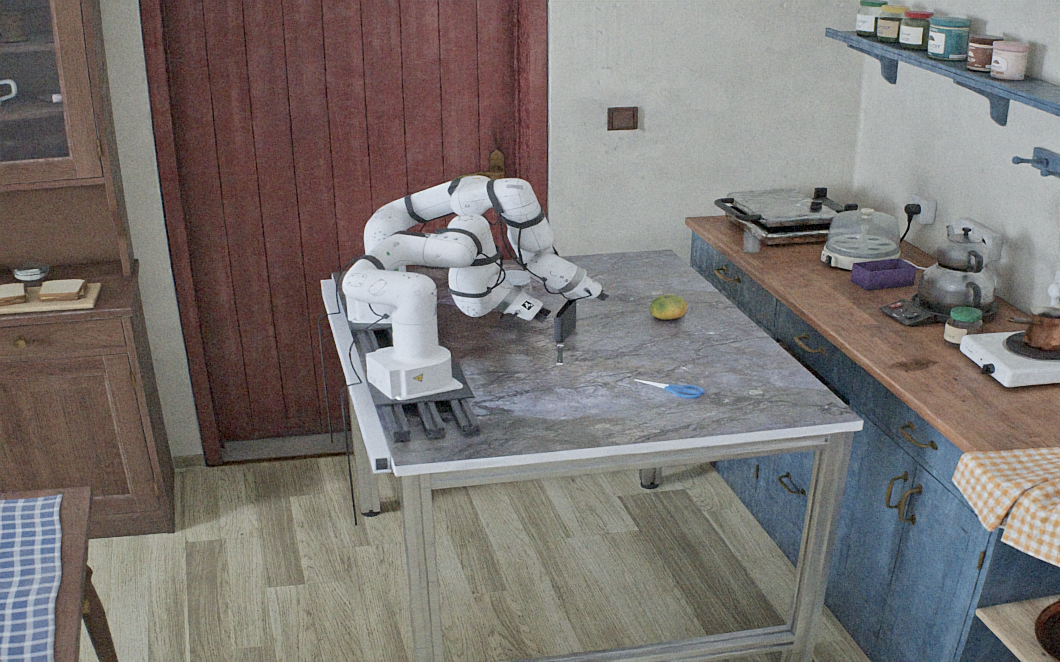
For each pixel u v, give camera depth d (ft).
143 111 10.776
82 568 7.118
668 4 11.245
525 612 10.379
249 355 12.790
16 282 10.842
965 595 8.102
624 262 10.901
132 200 11.175
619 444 7.720
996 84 8.872
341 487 12.382
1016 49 9.025
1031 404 8.313
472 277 8.791
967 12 10.085
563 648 9.900
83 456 10.917
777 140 12.179
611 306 9.913
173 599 10.495
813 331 9.976
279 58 11.289
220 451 12.710
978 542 7.885
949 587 8.343
